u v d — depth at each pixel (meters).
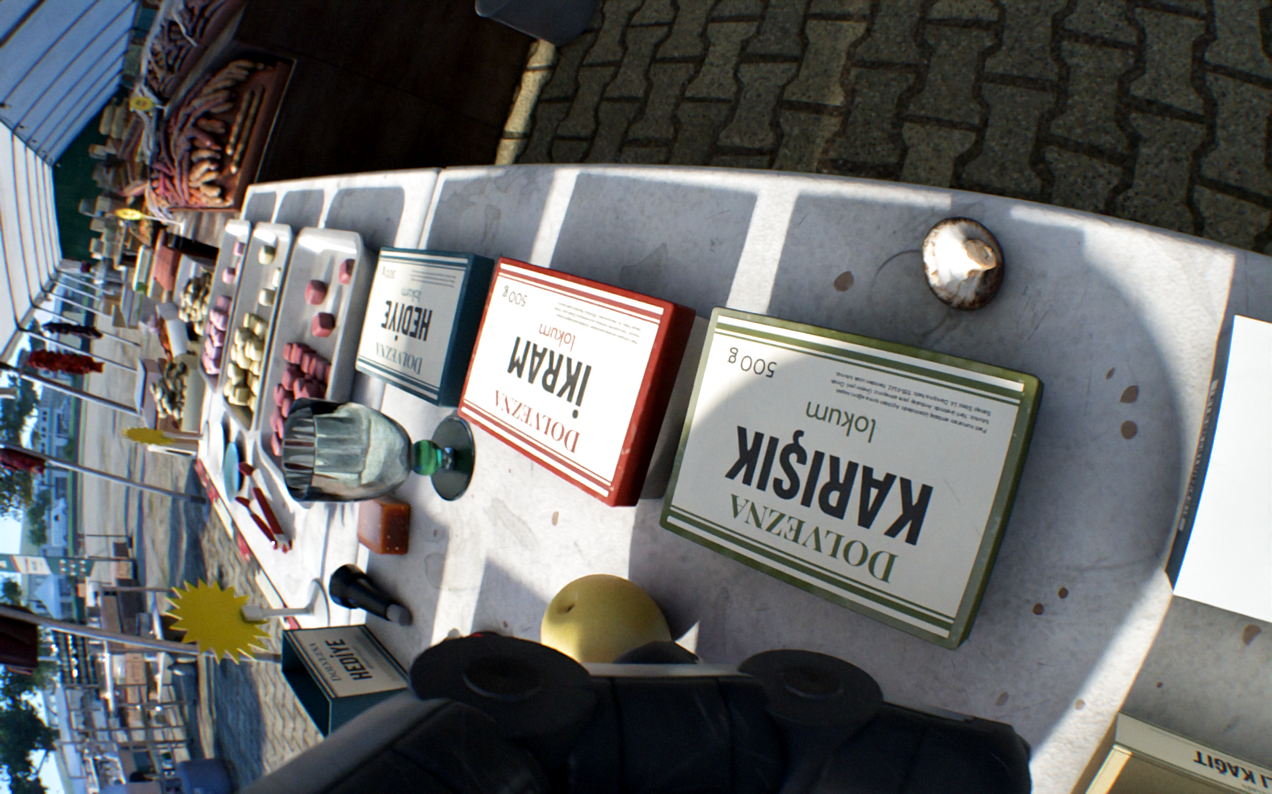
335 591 0.681
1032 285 0.322
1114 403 0.289
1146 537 0.270
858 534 0.320
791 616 0.394
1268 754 0.198
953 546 0.289
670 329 0.412
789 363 0.354
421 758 0.057
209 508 3.850
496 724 0.066
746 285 0.439
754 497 0.360
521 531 0.555
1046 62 0.955
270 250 1.066
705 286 0.460
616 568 0.486
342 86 1.520
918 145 1.115
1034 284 0.321
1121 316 0.289
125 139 4.048
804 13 1.292
